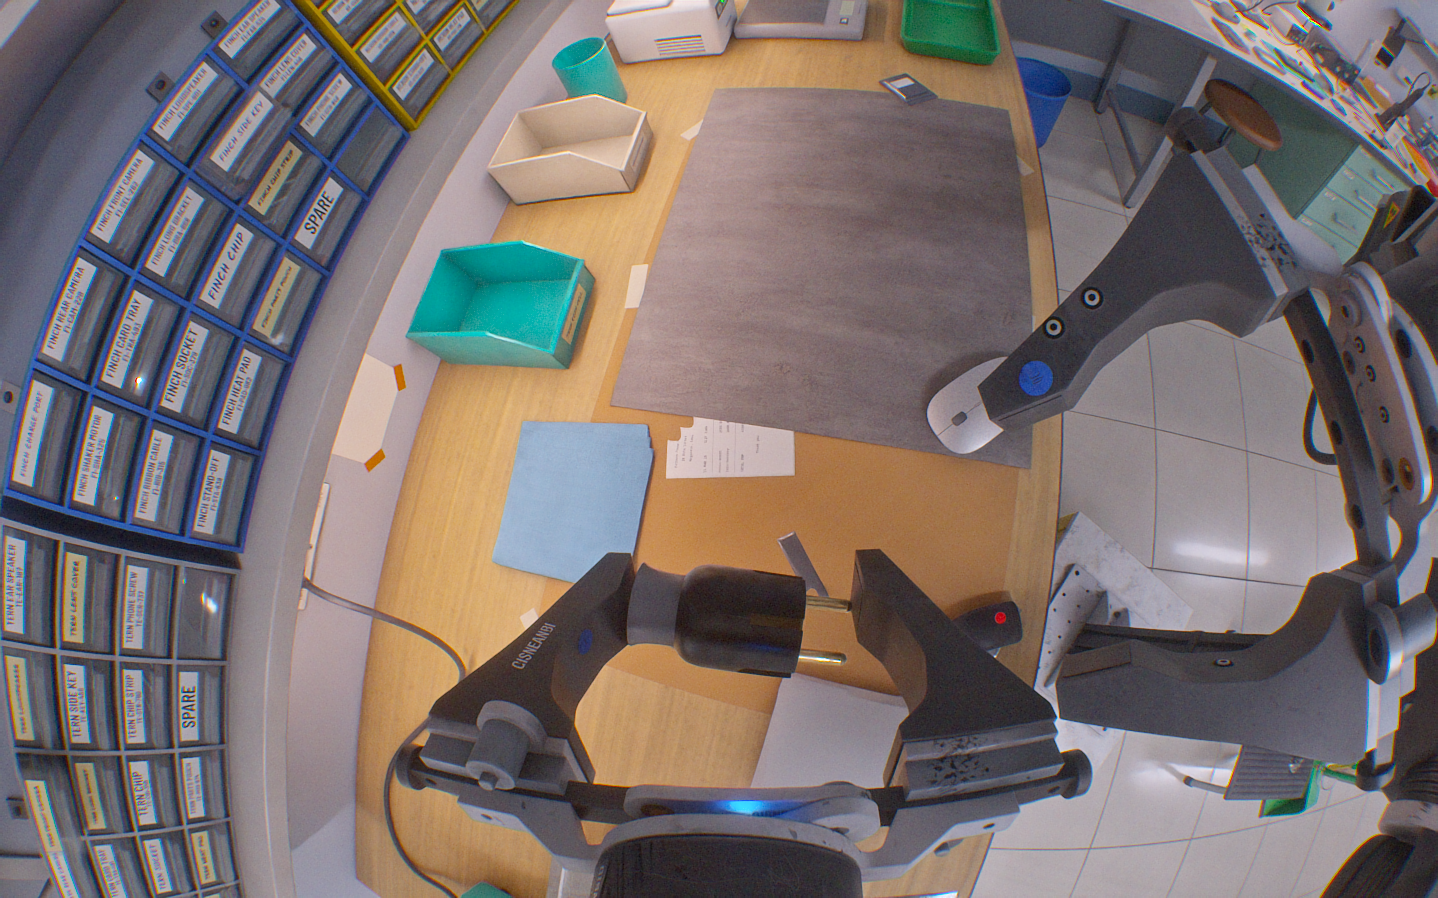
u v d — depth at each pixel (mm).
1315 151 685
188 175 132
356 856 395
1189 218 76
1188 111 75
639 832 77
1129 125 1401
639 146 526
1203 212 73
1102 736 623
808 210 477
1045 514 365
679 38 559
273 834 168
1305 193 802
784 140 510
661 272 491
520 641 138
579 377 480
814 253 463
